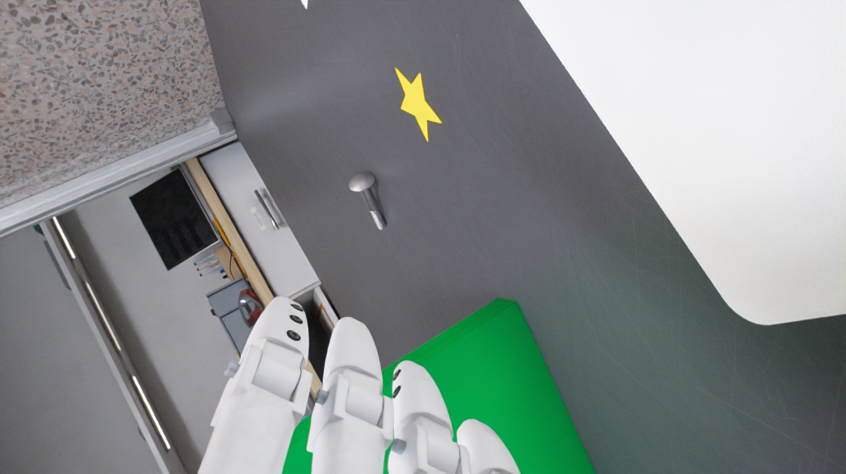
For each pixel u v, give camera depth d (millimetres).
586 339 310
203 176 1625
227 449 90
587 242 265
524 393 366
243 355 117
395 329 739
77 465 1973
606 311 279
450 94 312
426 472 113
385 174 474
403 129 394
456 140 332
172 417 2077
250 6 597
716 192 184
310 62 507
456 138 330
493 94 274
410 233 491
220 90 1090
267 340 121
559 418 376
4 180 975
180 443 2058
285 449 99
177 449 2050
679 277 222
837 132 142
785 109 151
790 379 197
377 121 431
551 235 290
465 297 447
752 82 155
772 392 208
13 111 840
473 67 278
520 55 242
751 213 176
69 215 2212
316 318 2021
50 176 1038
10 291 2091
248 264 1577
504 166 298
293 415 105
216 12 770
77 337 2091
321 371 2214
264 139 925
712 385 235
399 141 411
